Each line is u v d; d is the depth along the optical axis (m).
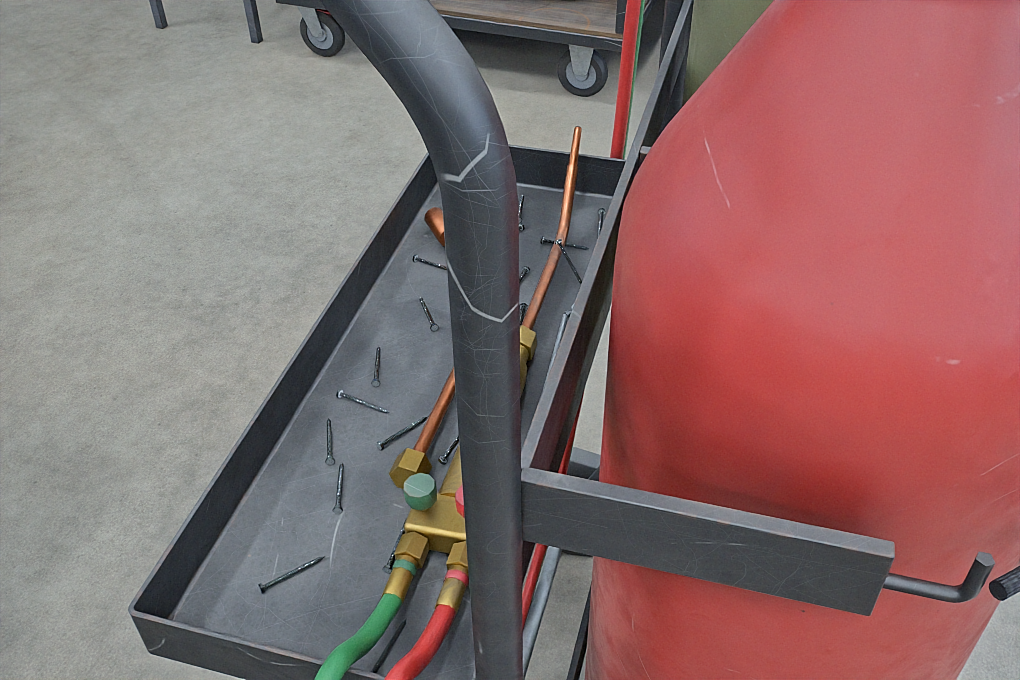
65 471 1.503
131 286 1.847
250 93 2.422
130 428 1.570
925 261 0.334
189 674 1.244
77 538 1.407
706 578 0.399
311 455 0.692
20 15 2.797
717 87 0.391
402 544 0.606
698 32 0.616
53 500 1.460
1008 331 0.337
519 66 2.513
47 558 1.382
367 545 0.632
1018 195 0.328
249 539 0.637
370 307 0.814
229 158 2.191
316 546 0.632
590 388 1.624
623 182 0.554
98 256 1.920
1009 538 0.414
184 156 2.200
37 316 1.784
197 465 1.509
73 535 1.411
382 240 0.838
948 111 0.324
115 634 1.289
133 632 1.291
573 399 0.689
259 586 0.603
